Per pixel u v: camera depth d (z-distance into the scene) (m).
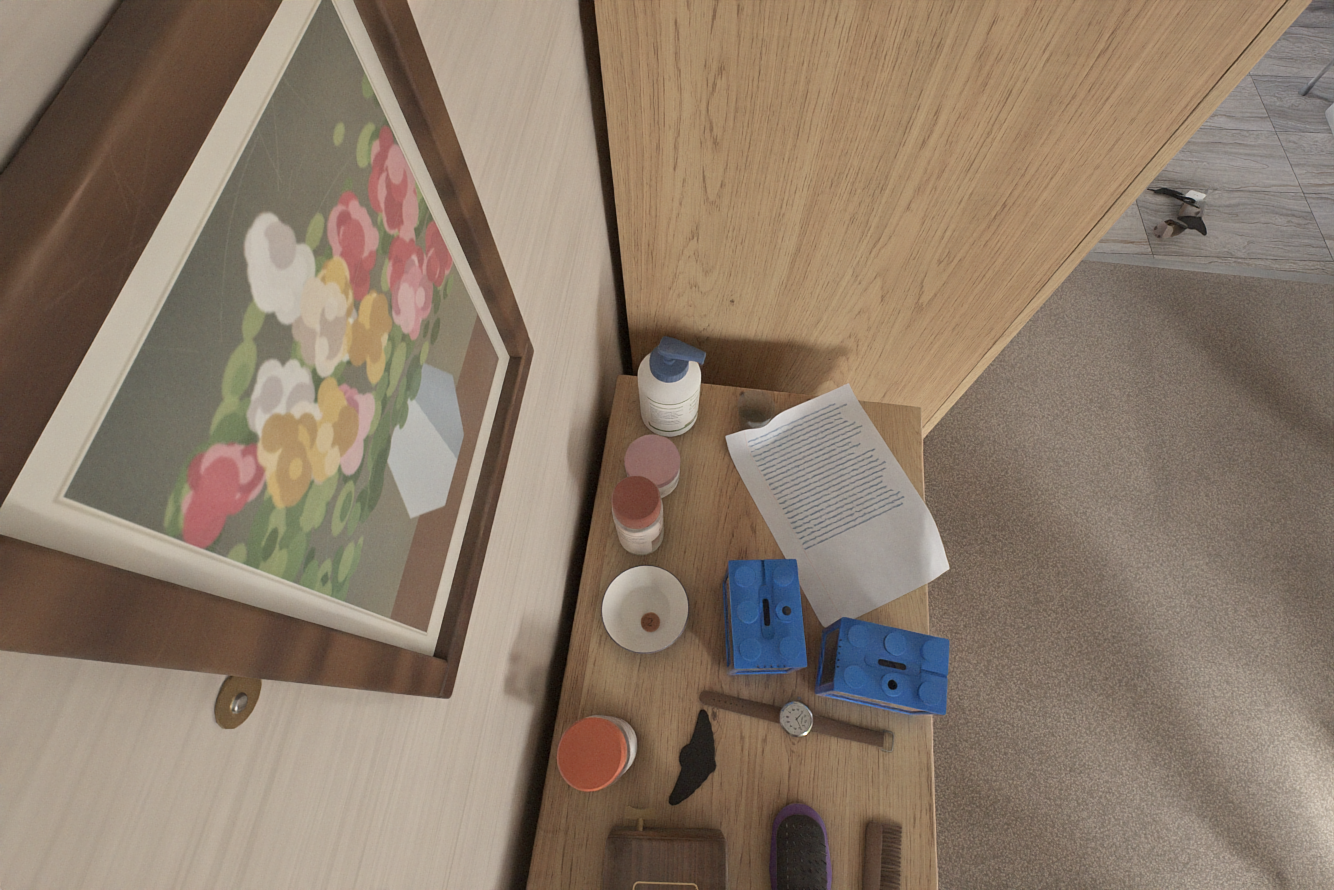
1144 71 0.557
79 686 0.170
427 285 0.329
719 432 0.913
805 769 0.746
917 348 0.977
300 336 0.232
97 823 0.180
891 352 0.995
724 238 0.807
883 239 0.777
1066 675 1.609
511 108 0.442
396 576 0.331
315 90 0.225
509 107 0.438
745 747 0.754
